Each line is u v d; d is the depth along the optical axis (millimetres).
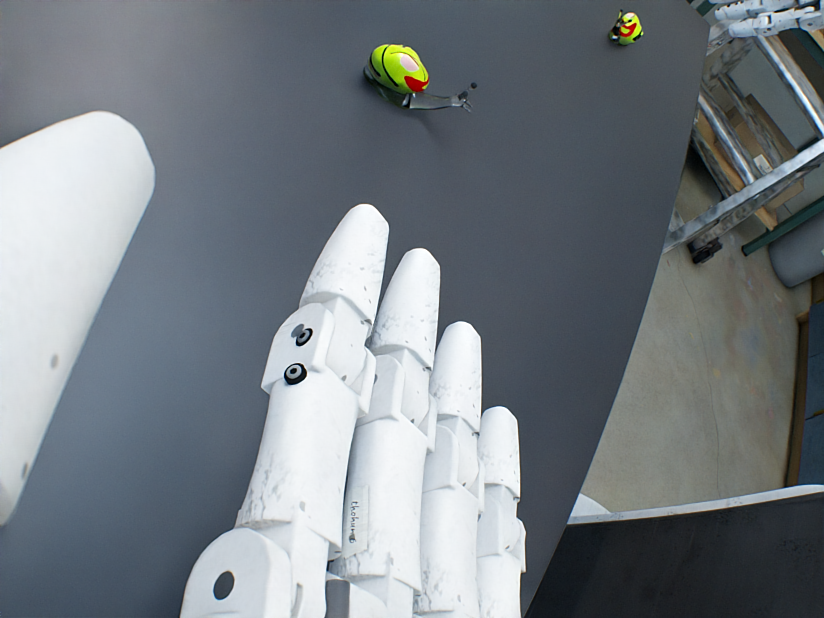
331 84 294
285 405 83
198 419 199
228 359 213
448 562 98
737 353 1827
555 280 310
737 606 268
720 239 2075
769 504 302
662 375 1578
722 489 1526
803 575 247
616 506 1315
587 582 382
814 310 2069
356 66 308
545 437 265
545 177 342
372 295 107
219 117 254
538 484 253
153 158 230
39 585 149
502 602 107
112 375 190
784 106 2106
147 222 218
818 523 262
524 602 225
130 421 187
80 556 160
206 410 201
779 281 2233
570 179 354
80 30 236
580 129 384
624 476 1364
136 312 203
